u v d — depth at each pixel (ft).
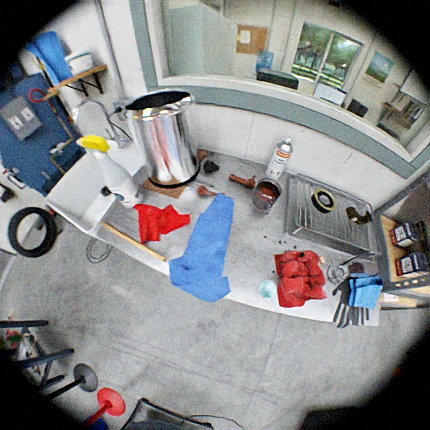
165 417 1.695
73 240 4.309
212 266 1.290
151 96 1.342
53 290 3.251
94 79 1.514
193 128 1.353
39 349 1.563
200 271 1.289
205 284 1.215
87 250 4.131
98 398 1.668
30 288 3.076
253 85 1.222
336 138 1.277
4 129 1.114
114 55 1.168
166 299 3.563
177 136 1.247
